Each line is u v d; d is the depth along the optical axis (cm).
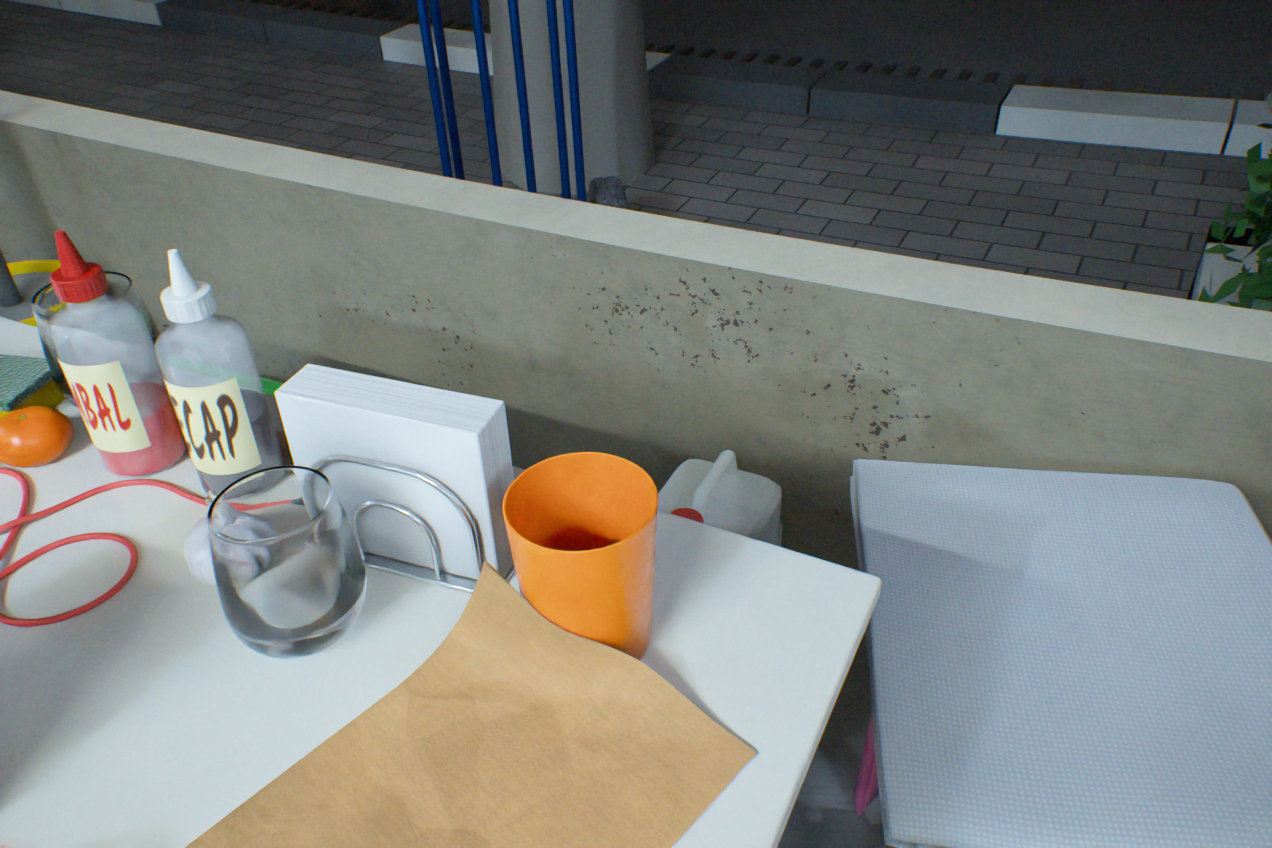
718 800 56.3
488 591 62.6
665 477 175.9
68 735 62.2
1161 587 105.3
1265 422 126.1
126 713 63.2
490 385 184.3
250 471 77.6
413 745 59.9
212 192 191.9
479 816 56.0
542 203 169.5
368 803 57.1
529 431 185.8
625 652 62.3
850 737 148.6
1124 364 129.8
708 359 158.7
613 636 60.8
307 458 69.7
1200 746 89.7
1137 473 136.5
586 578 57.4
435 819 56.0
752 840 54.4
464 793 57.2
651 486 61.0
